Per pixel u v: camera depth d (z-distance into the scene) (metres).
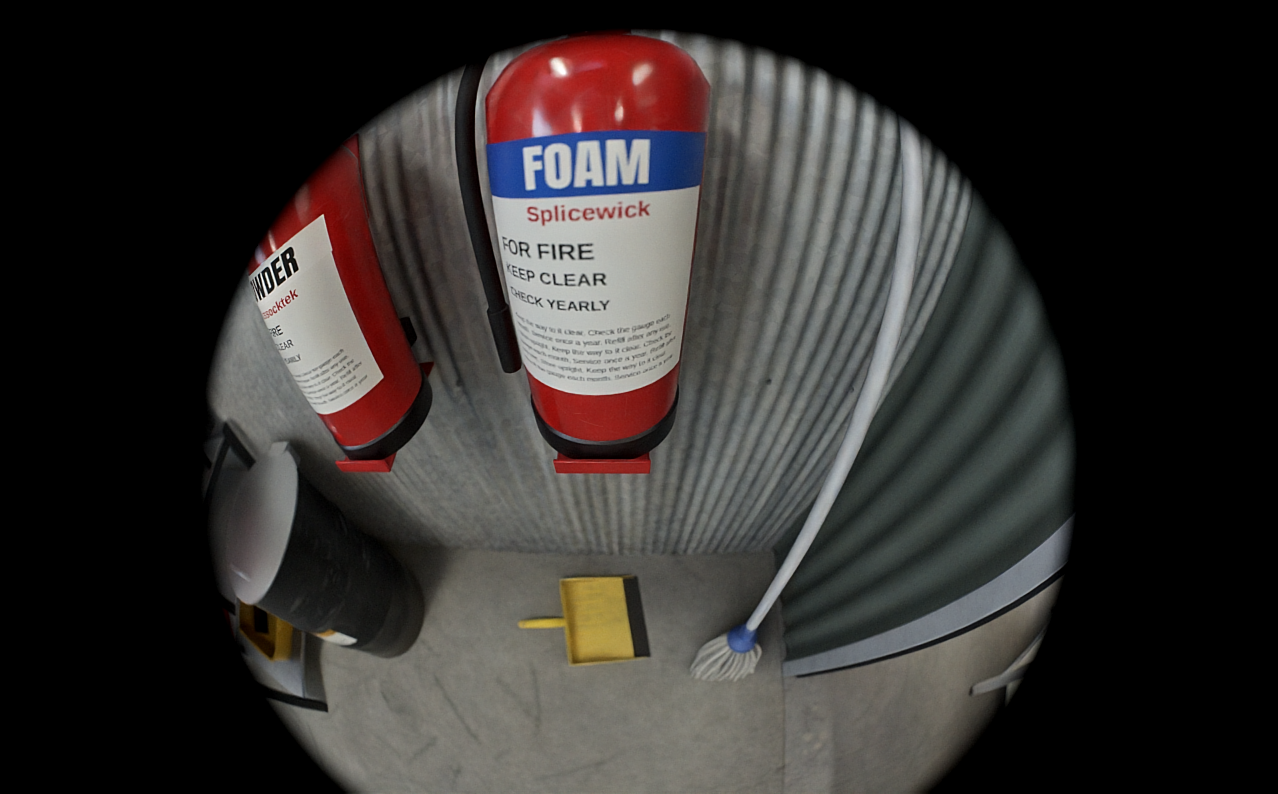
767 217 0.307
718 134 0.228
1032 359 0.189
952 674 0.788
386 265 0.314
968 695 0.707
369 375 0.287
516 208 0.168
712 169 0.264
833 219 0.288
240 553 0.366
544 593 1.023
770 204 0.293
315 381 0.242
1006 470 0.265
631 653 0.933
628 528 0.920
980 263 0.231
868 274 0.346
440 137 0.196
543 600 1.011
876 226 0.281
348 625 0.607
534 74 0.085
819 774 0.682
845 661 0.593
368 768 0.575
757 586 1.047
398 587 0.833
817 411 0.562
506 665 0.894
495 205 0.180
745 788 0.688
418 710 0.769
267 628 0.665
